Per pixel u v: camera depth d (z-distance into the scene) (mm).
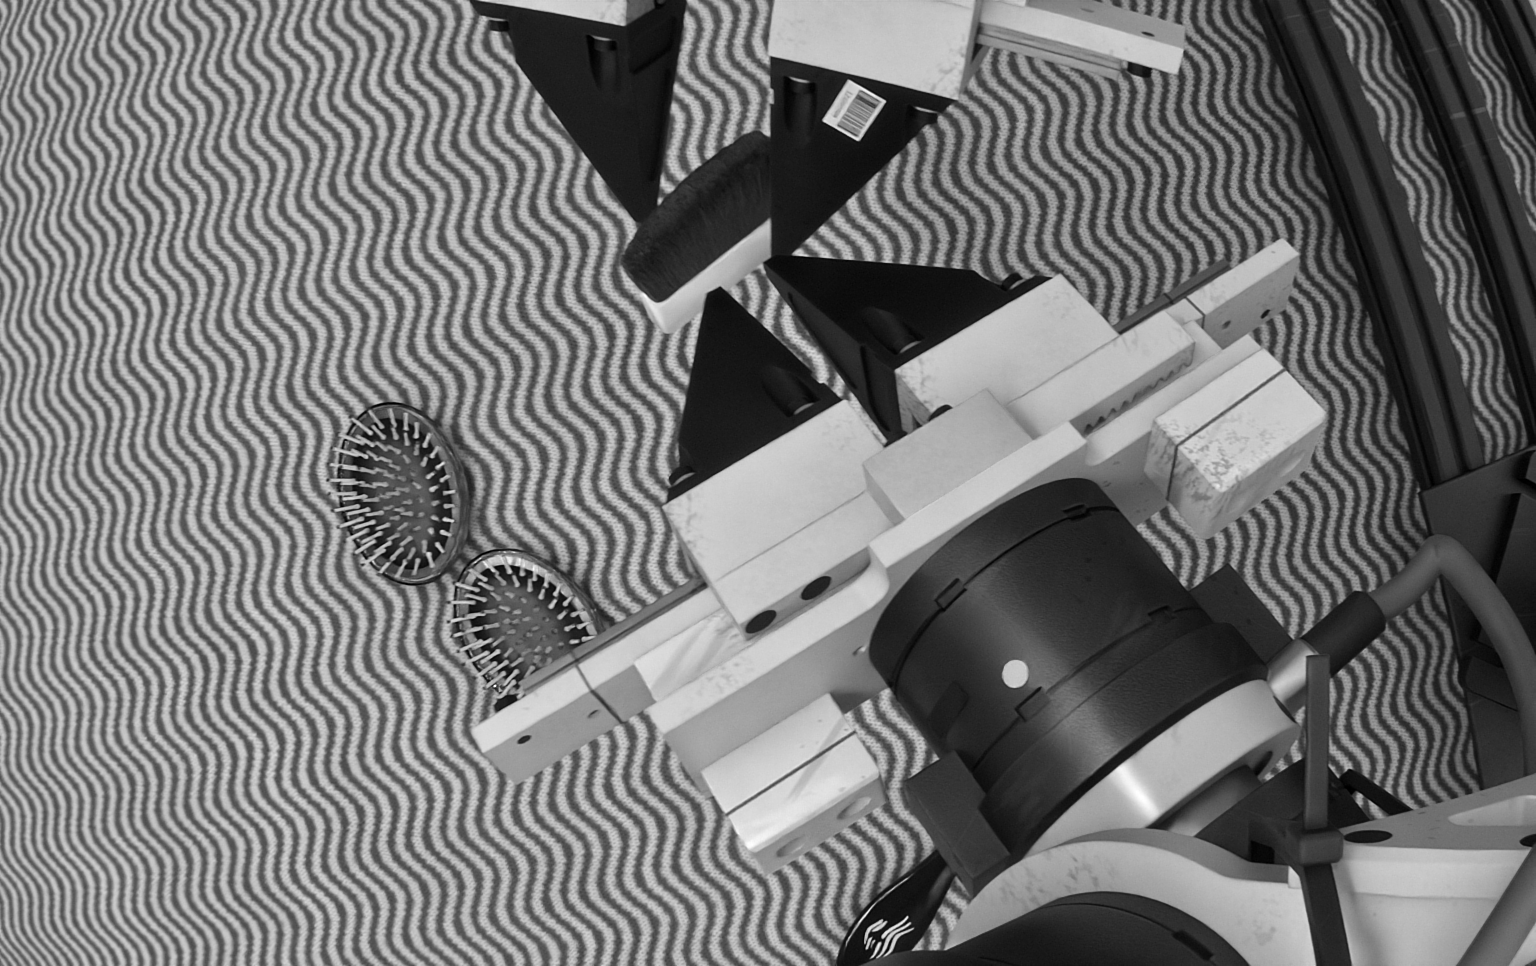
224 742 601
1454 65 588
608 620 605
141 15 614
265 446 607
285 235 610
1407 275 588
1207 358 258
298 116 613
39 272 609
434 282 610
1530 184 616
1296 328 612
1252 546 608
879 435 609
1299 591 607
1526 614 561
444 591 605
